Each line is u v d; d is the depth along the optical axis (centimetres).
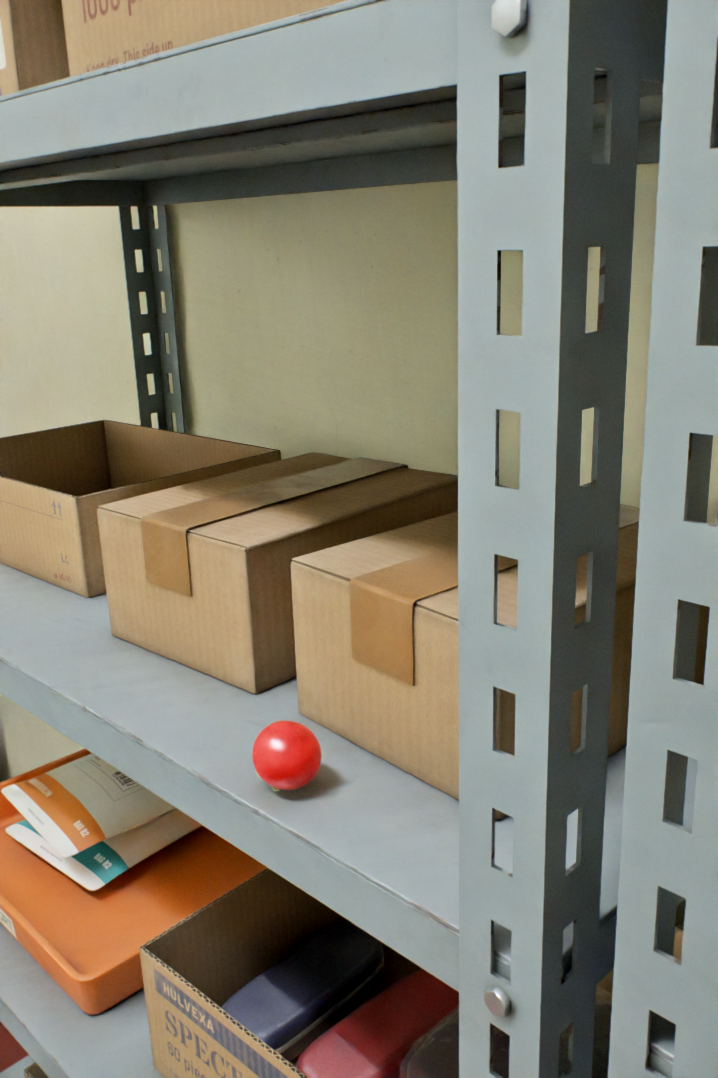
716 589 28.0
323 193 98.9
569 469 31.5
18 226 144.9
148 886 102.2
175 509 66.6
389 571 52.7
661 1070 34.3
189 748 55.5
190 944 80.1
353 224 97.0
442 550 55.9
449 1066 68.3
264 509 66.5
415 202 90.8
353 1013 79.0
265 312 109.6
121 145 75.2
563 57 27.5
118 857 102.2
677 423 27.6
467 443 33.3
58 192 110.1
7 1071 127.7
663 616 29.4
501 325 87.1
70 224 134.5
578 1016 39.8
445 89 52.1
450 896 42.3
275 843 48.8
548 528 31.7
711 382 26.7
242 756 54.4
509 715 46.1
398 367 97.2
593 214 29.7
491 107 29.5
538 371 30.6
